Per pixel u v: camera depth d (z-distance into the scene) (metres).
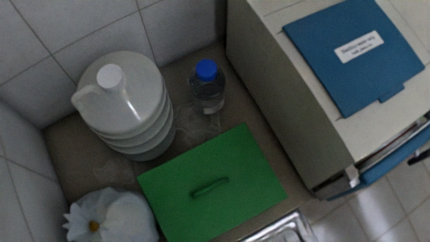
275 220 0.979
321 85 0.673
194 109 1.091
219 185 0.880
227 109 1.089
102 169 1.036
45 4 0.652
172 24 0.964
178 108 1.094
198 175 0.890
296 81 0.713
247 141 0.916
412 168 1.882
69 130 1.079
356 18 0.715
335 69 0.673
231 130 0.926
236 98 1.100
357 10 0.723
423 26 0.723
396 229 1.768
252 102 1.095
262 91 0.953
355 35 0.700
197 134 1.065
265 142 1.052
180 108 1.094
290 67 0.707
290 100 0.794
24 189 0.748
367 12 0.721
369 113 0.652
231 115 1.082
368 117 0.649
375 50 0.688
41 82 0.876
